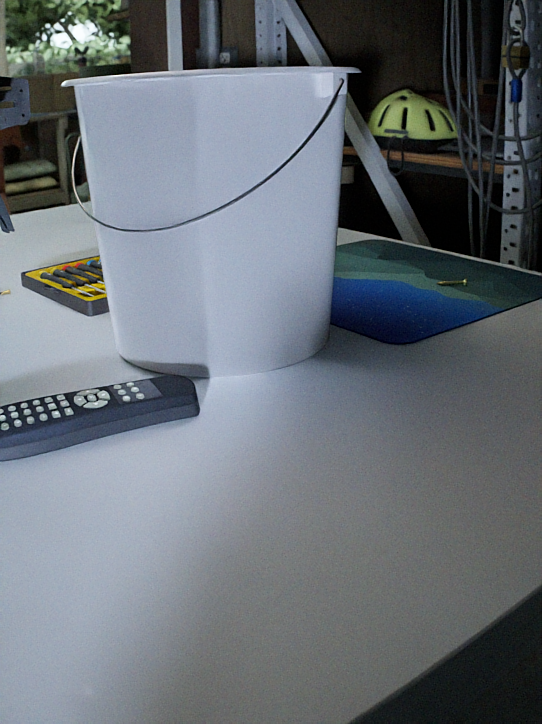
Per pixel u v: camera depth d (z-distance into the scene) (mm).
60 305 905
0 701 315
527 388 639
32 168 6070
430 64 2568
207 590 399
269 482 506
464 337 763
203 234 622
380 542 437
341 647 354
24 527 455
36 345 772
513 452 533
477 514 460
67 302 893
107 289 710
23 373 699
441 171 1727
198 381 672
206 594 395
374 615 375
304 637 362
